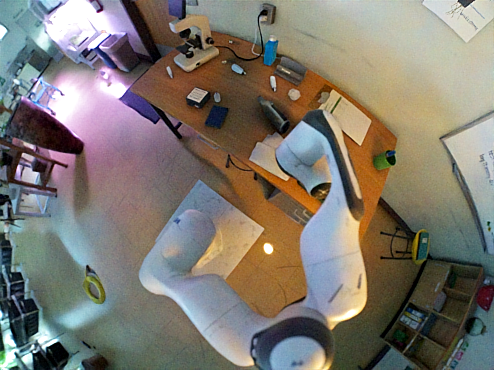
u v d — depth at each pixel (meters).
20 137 0.560
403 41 0.281
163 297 1.254
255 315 0.247
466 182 0.393
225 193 1.402
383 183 0.638
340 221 0.227
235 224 0.705
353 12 0.327
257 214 1.374
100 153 1.480
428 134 0.507
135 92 0.726
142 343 1.146
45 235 1.312
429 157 0.589
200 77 0.728
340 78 0.695
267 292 1.268
